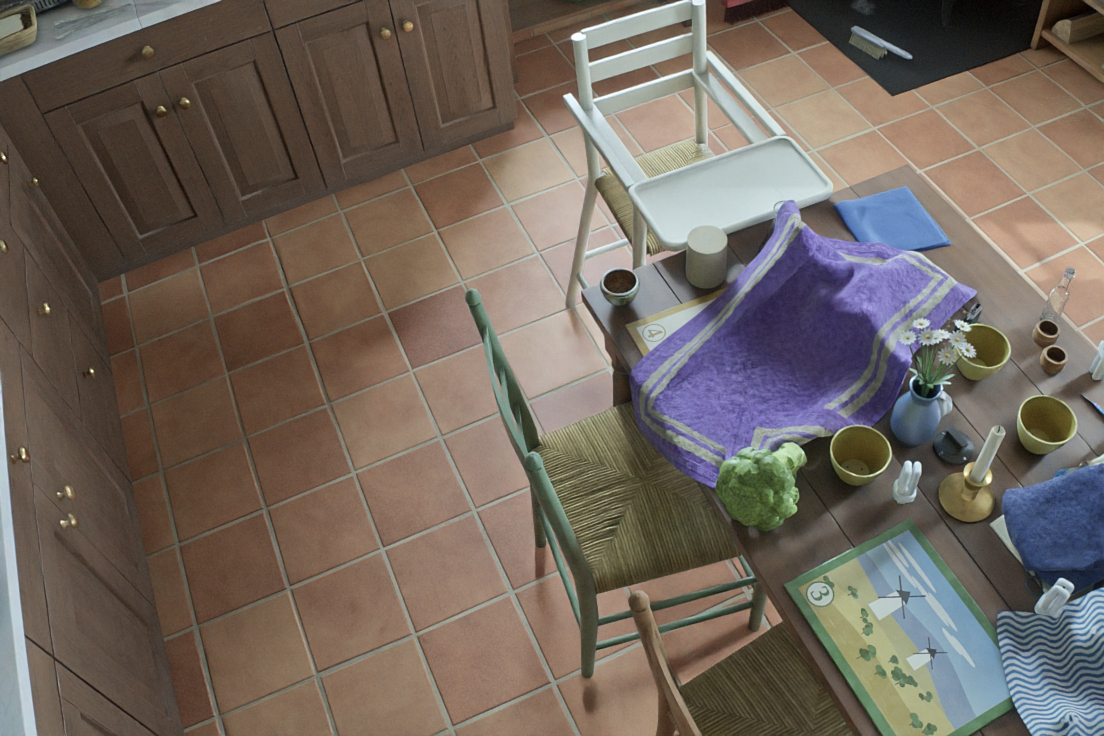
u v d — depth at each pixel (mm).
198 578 2475
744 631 2262
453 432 2691
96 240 2990
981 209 3030
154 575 2490
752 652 1773
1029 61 3485
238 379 2875
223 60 2747
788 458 1602
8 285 2140
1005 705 1371
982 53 3521
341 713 2224
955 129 3275
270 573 2468
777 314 1842
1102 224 2946
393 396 2784
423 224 3208
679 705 1305
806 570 1545
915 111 3349
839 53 3590
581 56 2180
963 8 3711
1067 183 3071
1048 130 3236
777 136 2134
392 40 2935
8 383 1911
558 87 3599
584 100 2268
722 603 2313
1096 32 3398
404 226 3211
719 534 1926
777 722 1681
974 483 1529
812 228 2007
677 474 2012
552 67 3679
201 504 2615
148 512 2613
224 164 2999
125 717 1814
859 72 3510
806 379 1763
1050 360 1712
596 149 2187
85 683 1705
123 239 3031
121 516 2349
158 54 2647
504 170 3336
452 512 2534
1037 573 1485
